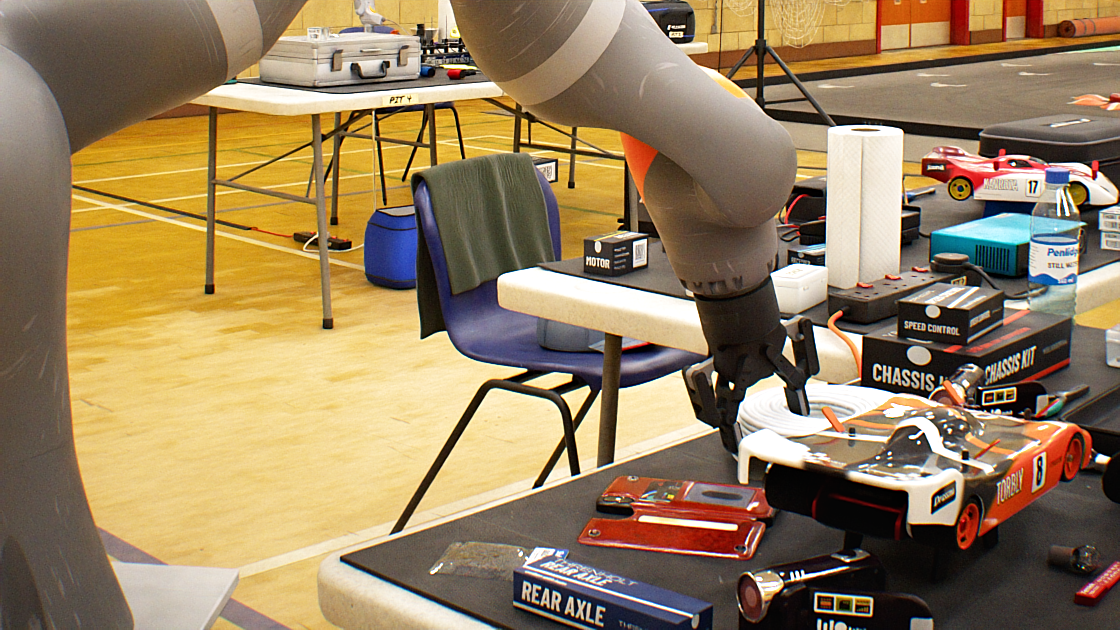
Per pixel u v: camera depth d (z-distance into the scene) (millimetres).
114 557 3166
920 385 1771
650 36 1386
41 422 1073
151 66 1152
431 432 4060
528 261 3372
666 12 7389
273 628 2852
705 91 1389
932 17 17872
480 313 3246
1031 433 1325
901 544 1342
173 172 8395
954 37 18135
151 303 5428
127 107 1171
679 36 7487
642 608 1141
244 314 5299
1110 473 1410
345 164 8758
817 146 9516
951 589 1241
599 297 2314
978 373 1674
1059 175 2038
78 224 6868
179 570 1269
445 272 3169
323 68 5315
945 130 9924
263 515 3441
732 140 1391
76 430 4000
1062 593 1223
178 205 7393
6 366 1039
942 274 2277
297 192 7807
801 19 15835
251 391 4400
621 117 1374
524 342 3232
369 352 4841
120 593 1144
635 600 1156
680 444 1625
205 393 4369
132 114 1178
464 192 3268
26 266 1031
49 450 1082
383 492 3607
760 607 1125
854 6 16471
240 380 4508
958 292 1847
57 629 1054
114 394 4333
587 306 2308
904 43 17486
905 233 2646
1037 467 1285
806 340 1553
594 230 6867
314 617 2909
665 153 1384
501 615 1202
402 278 5682
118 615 1119
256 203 7478
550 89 1363
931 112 11301
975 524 1206
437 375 4595
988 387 1630
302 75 5336
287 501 3533
